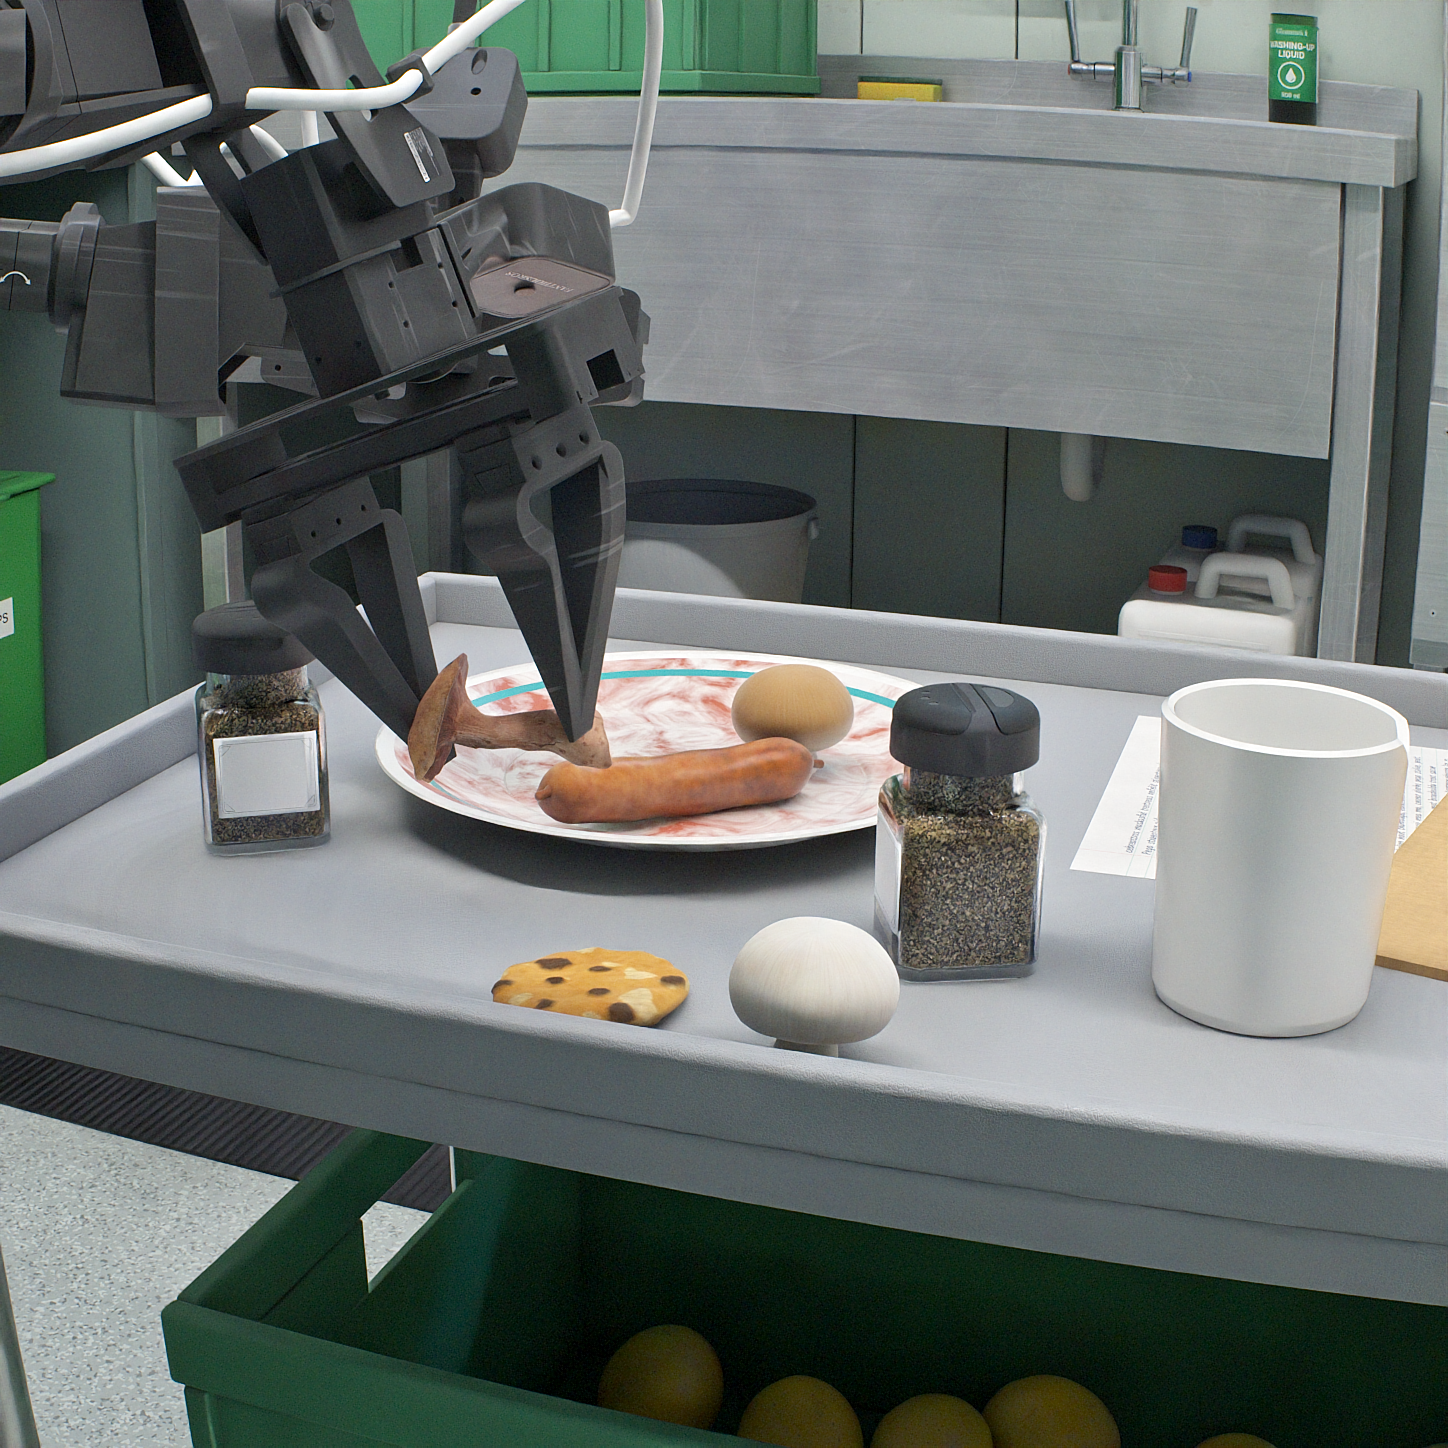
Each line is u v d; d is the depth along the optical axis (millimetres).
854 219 1919
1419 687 955
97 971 639
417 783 797
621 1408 1053
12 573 2258
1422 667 1955
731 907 741
